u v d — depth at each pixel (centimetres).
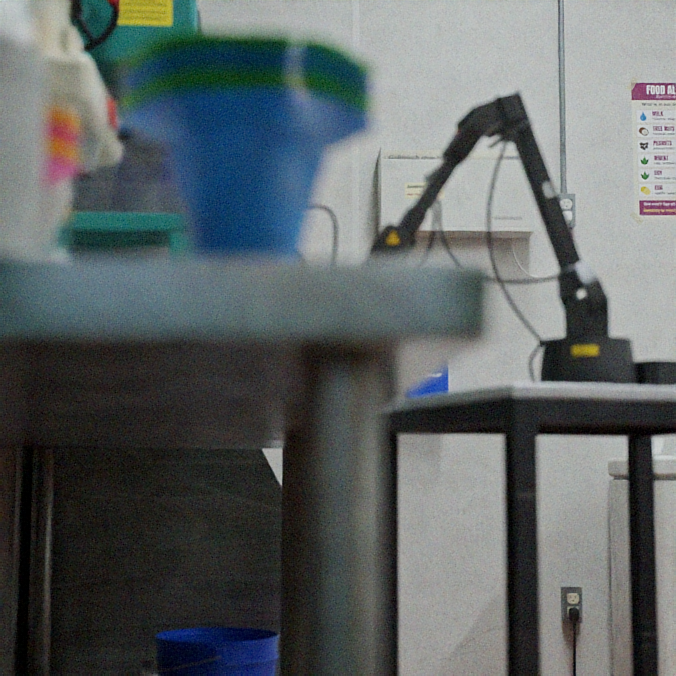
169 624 318.2
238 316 61.8
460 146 181.5
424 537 390.8
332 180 401.2
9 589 309.7
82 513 320.2
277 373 82.0
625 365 179.8
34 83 68.6
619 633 372.1
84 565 318.8
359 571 63.9
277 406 121.5
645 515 209.0
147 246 230.1
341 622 63.4
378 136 403.3
